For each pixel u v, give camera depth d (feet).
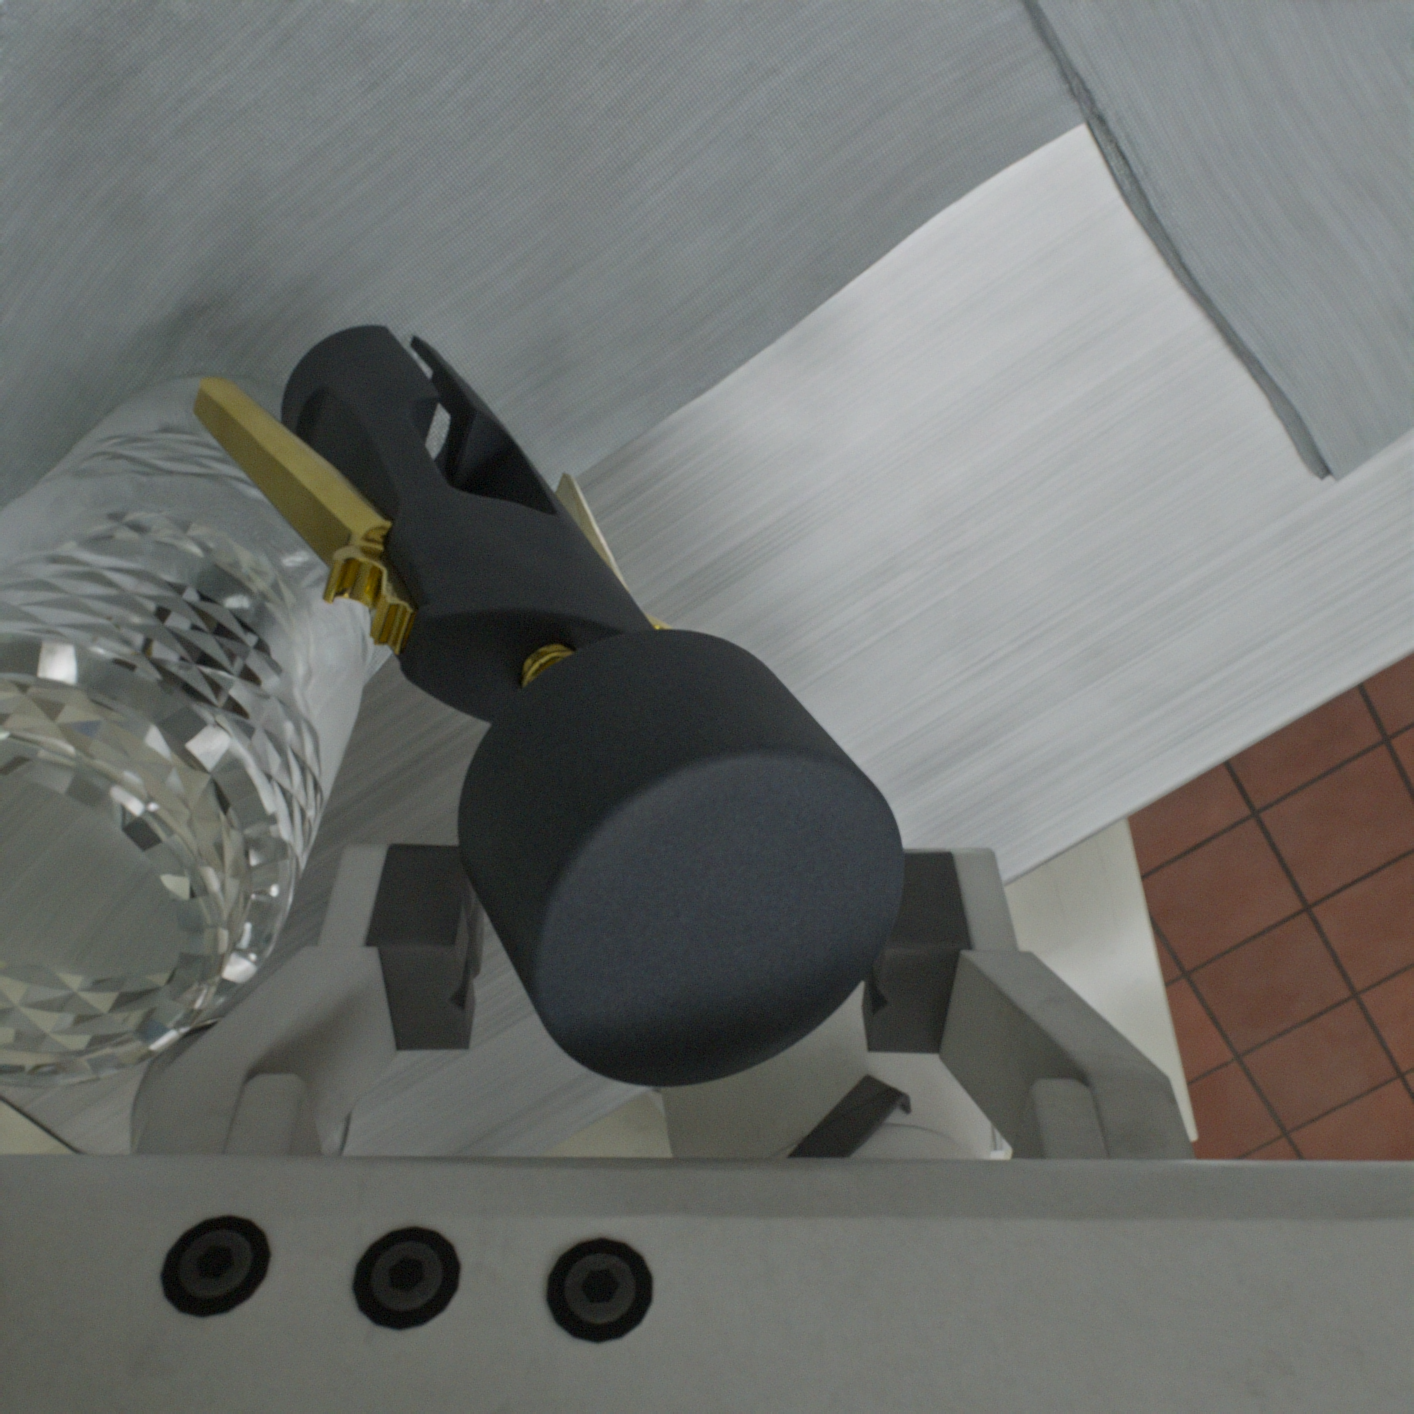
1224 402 1.199
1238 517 1.248
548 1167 0.382
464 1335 0.342
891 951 0.482
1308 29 1.037
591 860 0.408
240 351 1.117
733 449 1.185
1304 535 1.261
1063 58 1.052
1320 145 1.074
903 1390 0.334
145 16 1.005
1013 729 1.330
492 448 0.767
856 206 1.097
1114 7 1.023
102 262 1.079
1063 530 1.241
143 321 1.101
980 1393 0.333
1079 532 1.243
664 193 1.087
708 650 0.472
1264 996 5.279
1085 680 1.312
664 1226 0.365
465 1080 1.473
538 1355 0.339
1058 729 1.334
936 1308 0.349
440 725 1.283
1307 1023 5.356
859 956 0.470
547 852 0.417
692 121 1.065
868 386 1.170
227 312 1.103
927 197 1.100
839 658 1.282
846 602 1.257
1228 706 1.336
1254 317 1.128
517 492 0.736
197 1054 0.437
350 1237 0.361
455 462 0.773
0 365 1.108
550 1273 0.354
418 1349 0.340
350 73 1.033
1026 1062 0.463
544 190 1.079
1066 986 0.466
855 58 1.053
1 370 1.110
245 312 1.104
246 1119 0.418
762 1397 0.332
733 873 0.431
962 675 1.300
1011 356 1.167
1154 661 1.308
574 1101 1.498
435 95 1.044
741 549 1.227
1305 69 1.049
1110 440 1.207
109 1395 0.330
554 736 0.443
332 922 0.486
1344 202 1.094
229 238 1.078
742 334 1.139
